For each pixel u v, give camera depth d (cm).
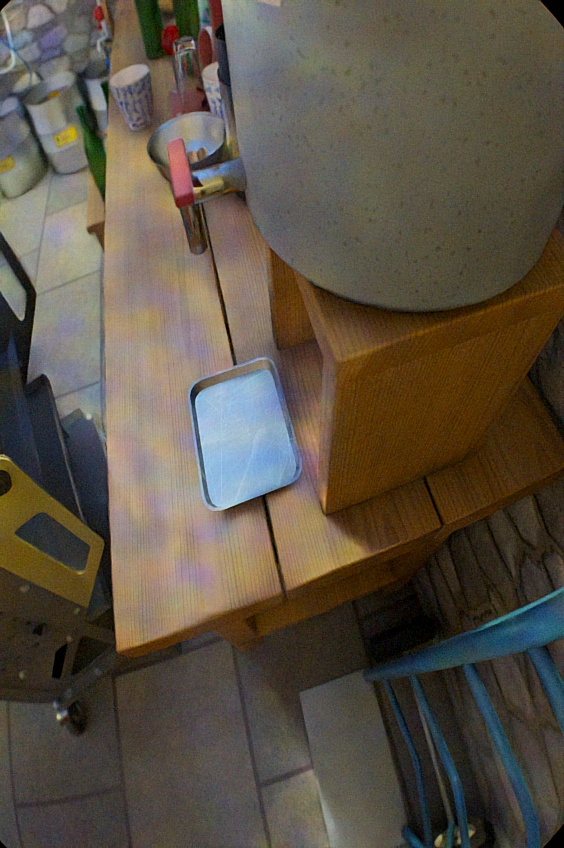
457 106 13.9
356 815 90.7
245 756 99.3
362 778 94.3
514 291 23.8
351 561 41.2
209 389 51.8
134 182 75.6
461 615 85.1
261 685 106.6
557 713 24.9
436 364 26.9
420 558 84.8
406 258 19.7
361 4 12.5
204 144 76.5
